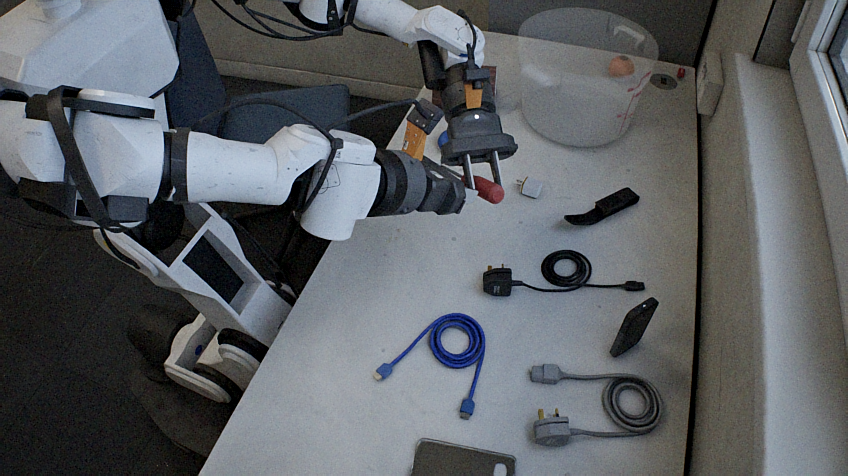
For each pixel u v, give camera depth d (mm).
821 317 590
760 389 547
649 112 1342
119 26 684
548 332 943
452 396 874
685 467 812
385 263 1060
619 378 863
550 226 1104
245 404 875
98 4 671
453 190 780
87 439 1563
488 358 916
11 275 2017
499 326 956
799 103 860
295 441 832
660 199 1141
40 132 465
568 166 1219
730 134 1026
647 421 811
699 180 1232
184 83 1523
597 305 974
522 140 1284
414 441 826
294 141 590
